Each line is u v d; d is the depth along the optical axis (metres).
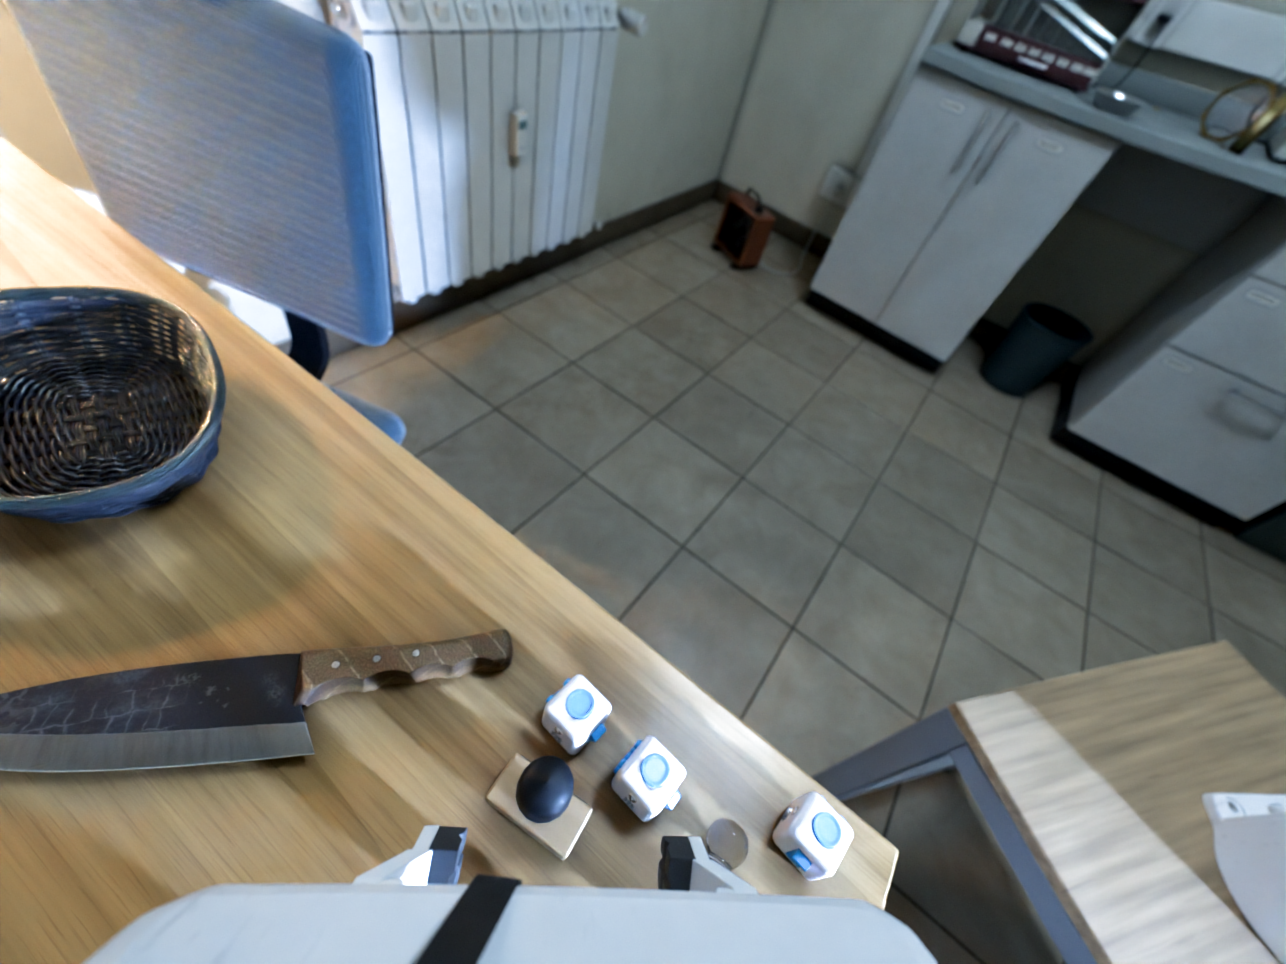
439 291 1.570
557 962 0.131
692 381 1.849
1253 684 0.725
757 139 2.615
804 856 0.328
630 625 1.226
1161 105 1.863
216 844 0.295
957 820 1.120
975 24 1.739
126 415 0.439
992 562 1.620
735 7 2.145
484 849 0.317
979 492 1.817
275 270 0.741
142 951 0.123
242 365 0.503
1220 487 1.868
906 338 2.170
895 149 1.866
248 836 0.300
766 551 1.451
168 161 0.689
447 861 0.183
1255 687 0.723
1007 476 1.910
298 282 0.741
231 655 0.352
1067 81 1.709
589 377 1.740
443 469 1.383
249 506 0.418
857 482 1.712
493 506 1.346
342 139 0.604
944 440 1.963
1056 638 1.488
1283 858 0.531
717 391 1.846
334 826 0.309
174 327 0.463
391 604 0.394
